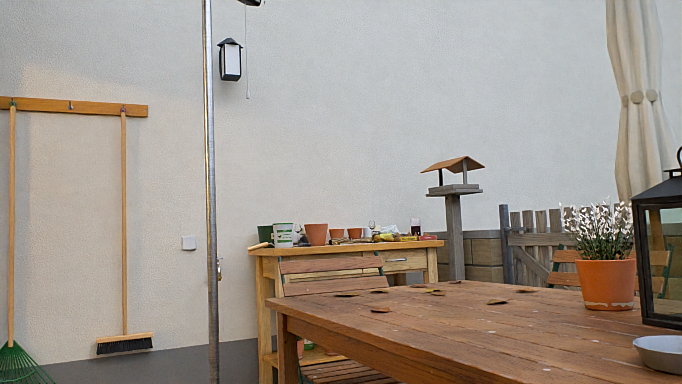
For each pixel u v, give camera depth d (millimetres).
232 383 3129
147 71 3088
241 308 3194
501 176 4170
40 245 2773
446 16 4082
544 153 4393
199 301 3093
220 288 3152
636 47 1957
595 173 4634
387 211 3695
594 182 4618
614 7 2044
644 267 943
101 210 2914
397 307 1283
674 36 5314
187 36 3208
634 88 1975
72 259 2831
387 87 3790
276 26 3465
